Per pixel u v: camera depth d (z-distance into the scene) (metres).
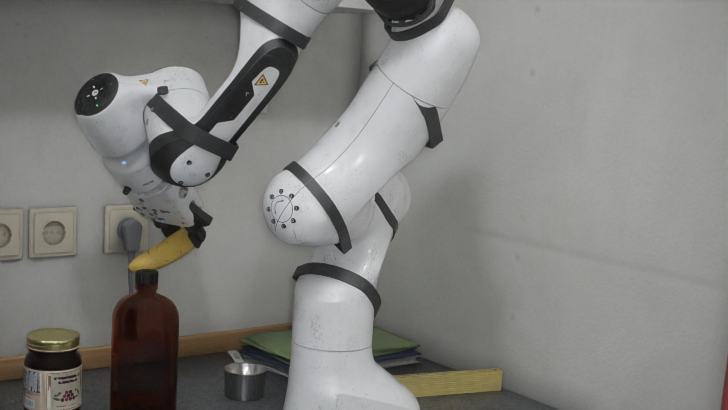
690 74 1.447
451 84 1.288
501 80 1.733
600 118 1.574
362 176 1.317
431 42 1.262
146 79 1.419
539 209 1.678
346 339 1.386
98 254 1.748
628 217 1.541
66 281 1.720
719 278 1.424
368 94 1.312
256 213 1.931
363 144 1.313
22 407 1.502
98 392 1.593
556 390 1.664
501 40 1.729
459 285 1.831
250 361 1.799
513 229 1.724
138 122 1.430
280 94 1.925
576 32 1.604
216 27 1.822
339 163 1.314
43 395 1.413
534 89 1.676
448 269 1.852
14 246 1.646
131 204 1.772
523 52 1.691
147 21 1.741
